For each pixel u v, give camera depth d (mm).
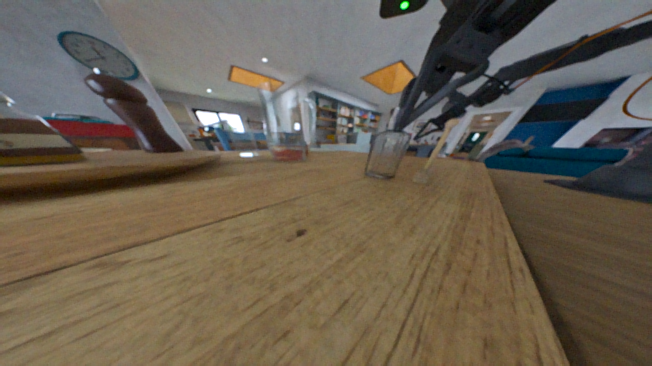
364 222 90
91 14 821
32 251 62
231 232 77
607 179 288
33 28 748
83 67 879
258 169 245
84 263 56
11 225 79
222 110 4369
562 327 76
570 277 102
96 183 147
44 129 124
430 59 106
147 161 156
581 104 2635
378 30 1487
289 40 1664
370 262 60
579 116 2692
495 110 3451
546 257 120
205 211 99
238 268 56
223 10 1295
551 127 3185
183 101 3754
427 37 1570
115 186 145
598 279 101
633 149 1193
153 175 184
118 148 909
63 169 111
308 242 71
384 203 118
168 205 107
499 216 101
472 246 70
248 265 57
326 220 91
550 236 148
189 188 144
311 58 2015
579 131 2773
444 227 86
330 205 112
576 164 1360
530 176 439
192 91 3528
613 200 253
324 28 1476
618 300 87
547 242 139
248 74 2937
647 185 254
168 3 1239
